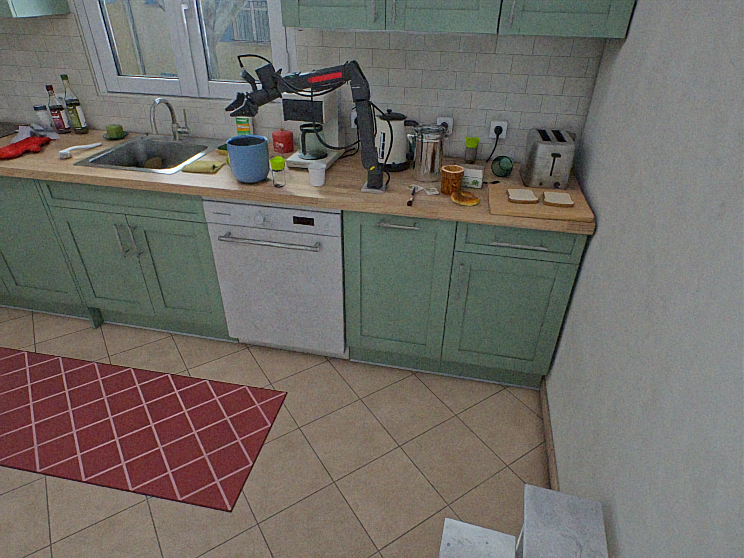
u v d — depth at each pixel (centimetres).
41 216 221.3
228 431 199.7
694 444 86.6
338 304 210.3
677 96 113.2
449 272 191.5
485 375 225.0
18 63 245.4
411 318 208.9
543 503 120.8
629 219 135.0
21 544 159.7
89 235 222.4
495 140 216.1
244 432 199.3
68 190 210.8
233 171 189.3
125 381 223.4
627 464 115.0
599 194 168.4
